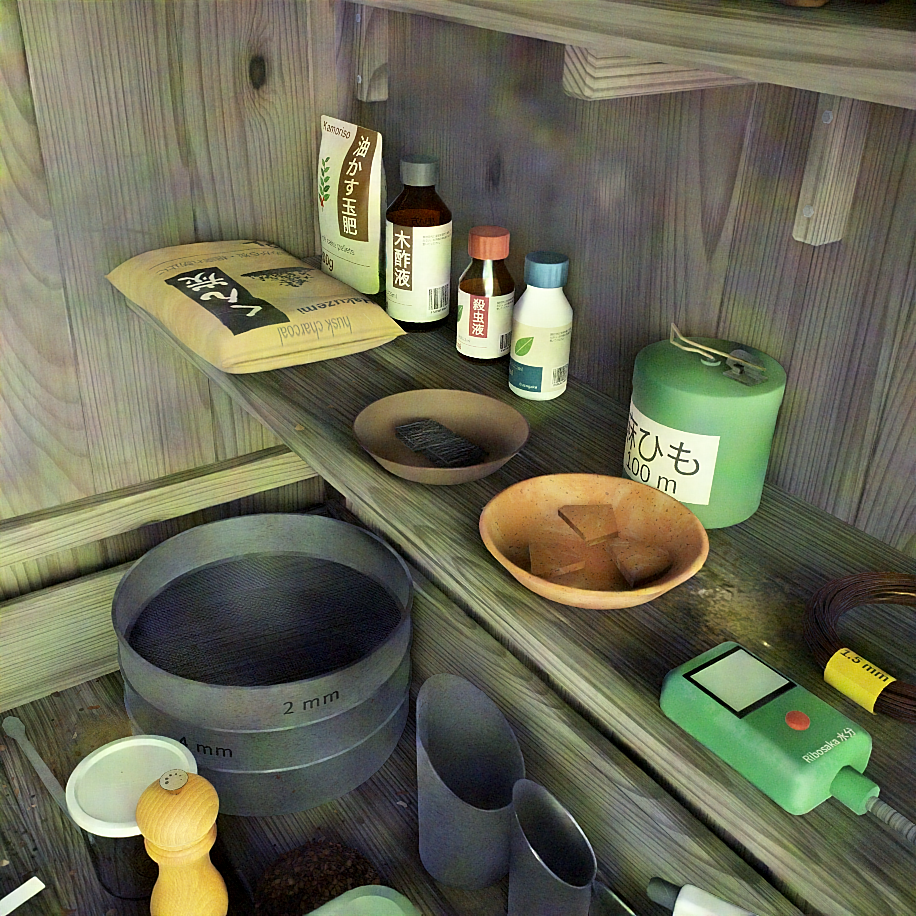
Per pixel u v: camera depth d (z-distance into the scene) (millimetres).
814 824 470
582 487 695
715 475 665
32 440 1073
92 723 1115
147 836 763
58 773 1052
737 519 688
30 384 1048
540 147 864
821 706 498
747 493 682
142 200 1036
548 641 579
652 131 758
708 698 501
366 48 995
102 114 981
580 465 758
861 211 637
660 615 603
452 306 1034
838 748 474
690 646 579
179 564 1152
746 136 693
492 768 989
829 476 707
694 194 741
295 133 1101
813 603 589
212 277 940
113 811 879
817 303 679
